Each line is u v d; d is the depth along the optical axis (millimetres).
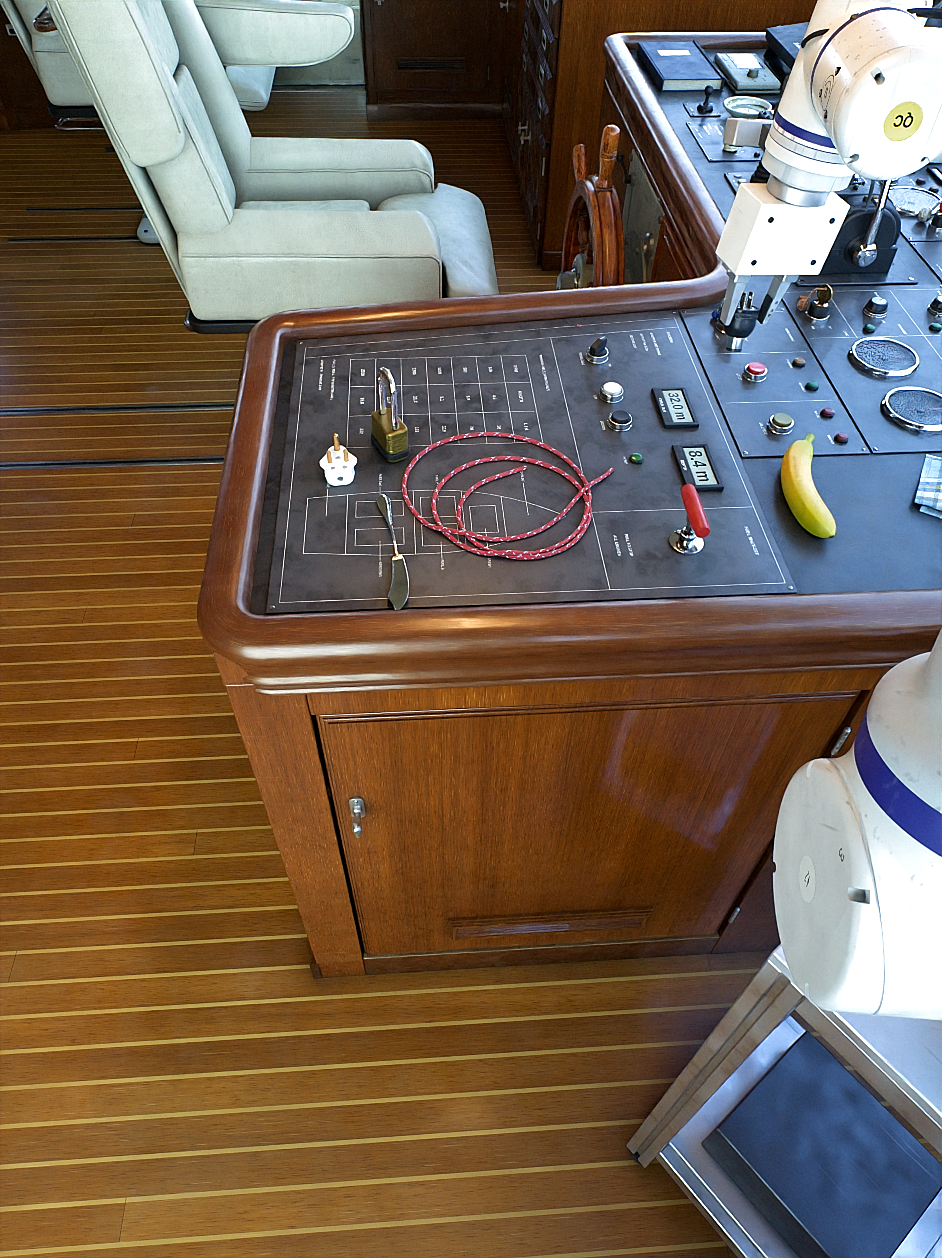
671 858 1260
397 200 2194
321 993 1520
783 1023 1356
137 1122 1387
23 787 1778
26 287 3086
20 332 2894
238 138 2114
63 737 1858
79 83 2801
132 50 1542
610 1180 1344
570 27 2643
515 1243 1290
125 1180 1335
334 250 1895
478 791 1079
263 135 4013
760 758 1063
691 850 1245
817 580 918
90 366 2769
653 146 1653
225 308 1970
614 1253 1284
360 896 1294
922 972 493
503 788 1077
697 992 1530
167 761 1823
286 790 1047
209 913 1611
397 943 1438
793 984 736
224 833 1717
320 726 964
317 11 2006
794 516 983
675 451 1044
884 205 1249
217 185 1826
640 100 1765
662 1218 1313
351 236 1898
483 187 3679
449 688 913
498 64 4015
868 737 503
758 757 1061
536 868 1256
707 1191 1219
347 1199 1323
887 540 960
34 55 2738
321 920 1346
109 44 1532
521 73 3413
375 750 994
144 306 3013
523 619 842
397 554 926
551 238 3134
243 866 1672
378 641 827
